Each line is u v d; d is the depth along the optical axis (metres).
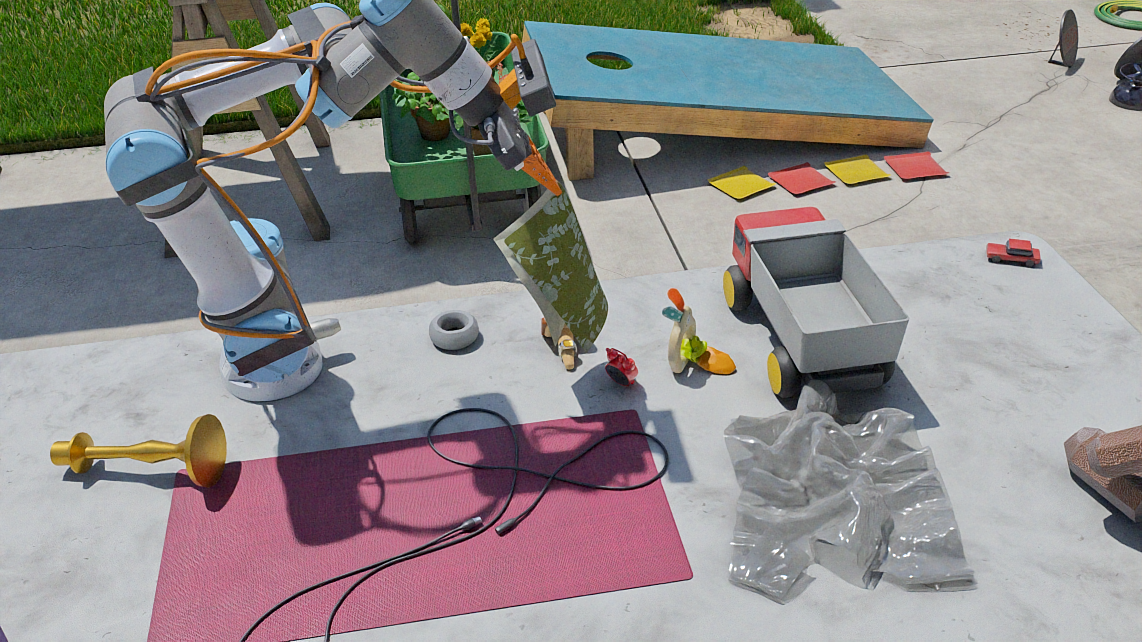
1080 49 4.095
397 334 1.481
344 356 1.444
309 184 3.384
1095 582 1.106
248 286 1.171
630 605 1.097
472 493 1.229
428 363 1.427
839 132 3.387
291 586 1.126
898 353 1.291
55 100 3.830
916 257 1.605
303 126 3.722
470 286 2.900
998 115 3.657
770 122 3.322
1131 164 3.357
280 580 1.133
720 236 3.074
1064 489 1.213
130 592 1.127
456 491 1.232
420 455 1.282
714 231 3.097
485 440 1.300
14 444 1.318
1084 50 4.086
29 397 1.391
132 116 1.071
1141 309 2.741
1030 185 3.266
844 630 1.066
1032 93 3.791
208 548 1.171
